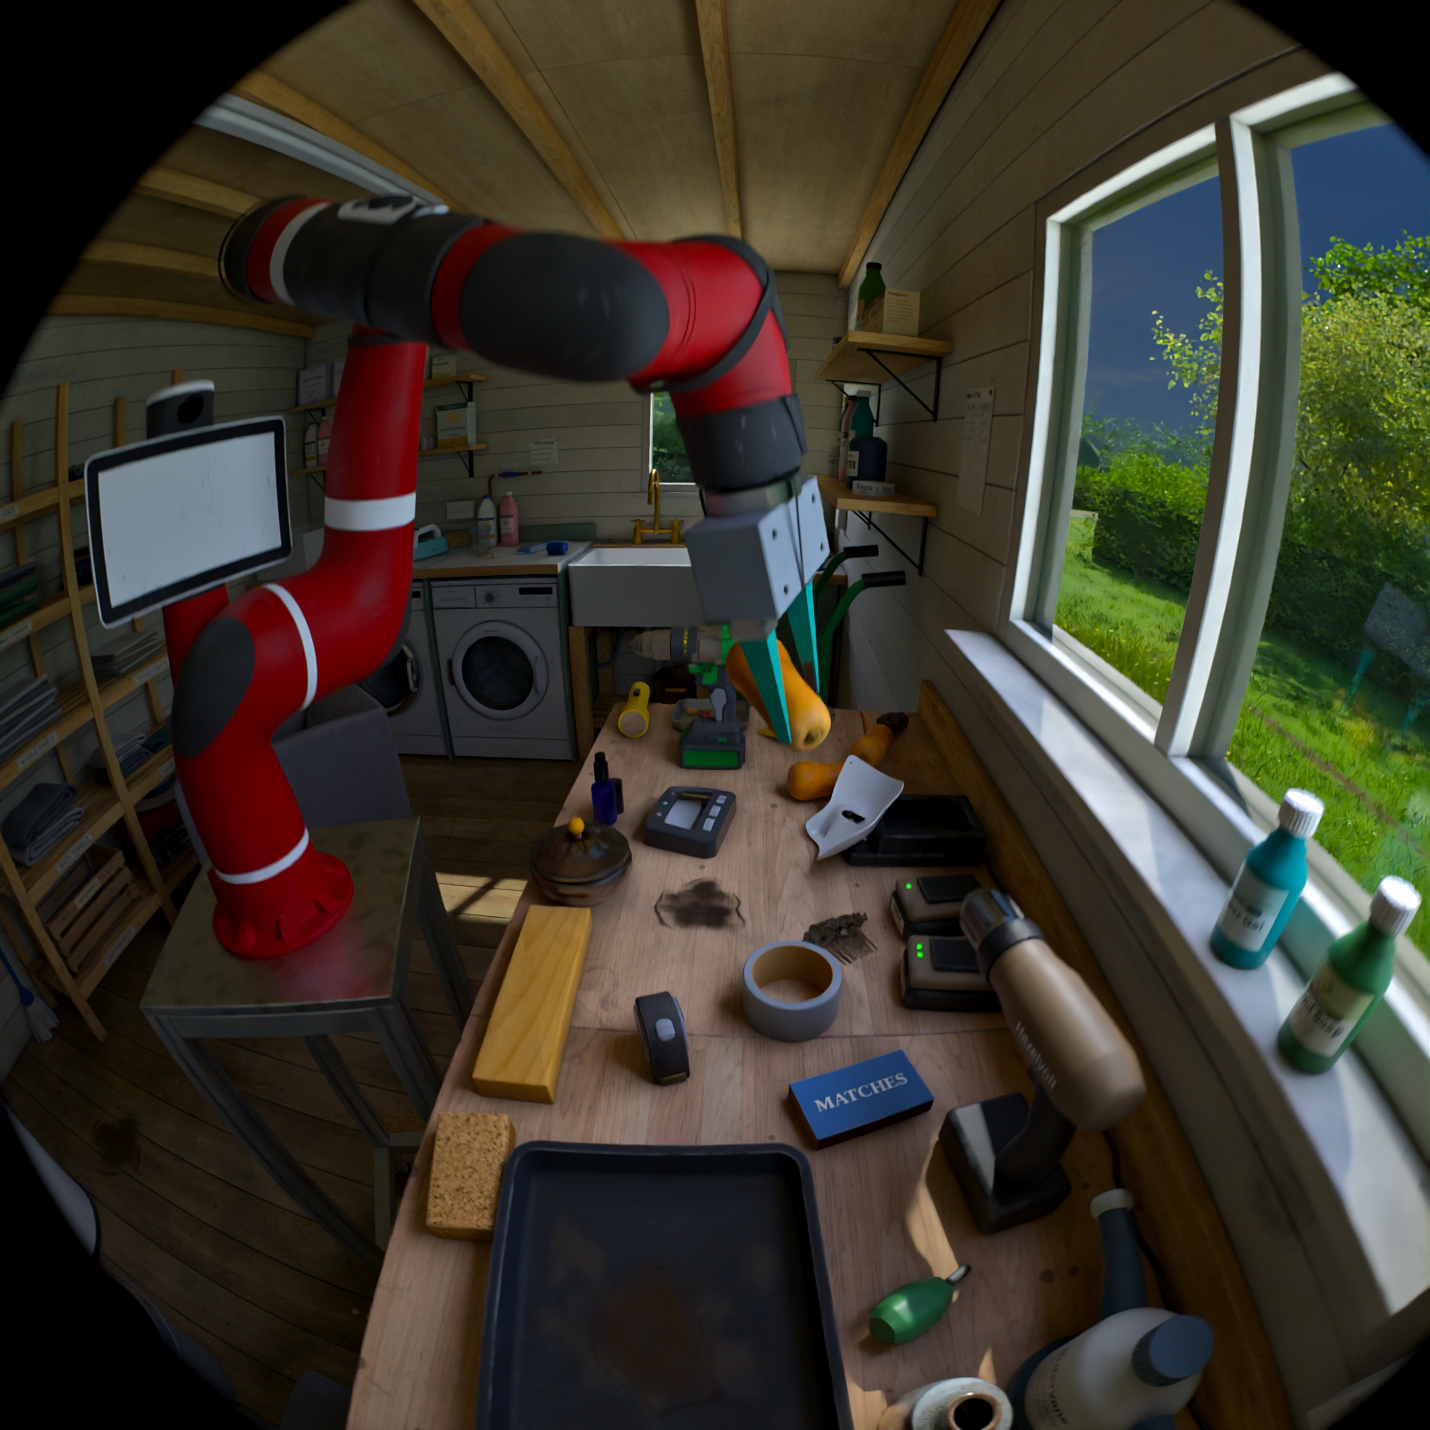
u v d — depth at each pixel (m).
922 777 1.075
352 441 0.513
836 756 1.126
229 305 1.628
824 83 0.961
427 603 2.534
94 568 0.327
